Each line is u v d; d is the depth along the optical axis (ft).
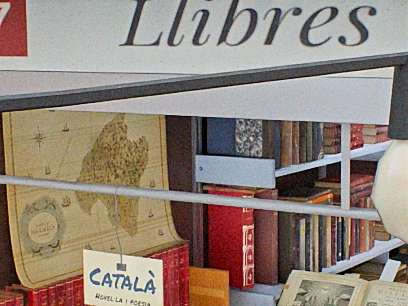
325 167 14.221
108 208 10.434
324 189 12.507
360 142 13.150
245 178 11.341
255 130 11.301
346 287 10.980
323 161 12.114
